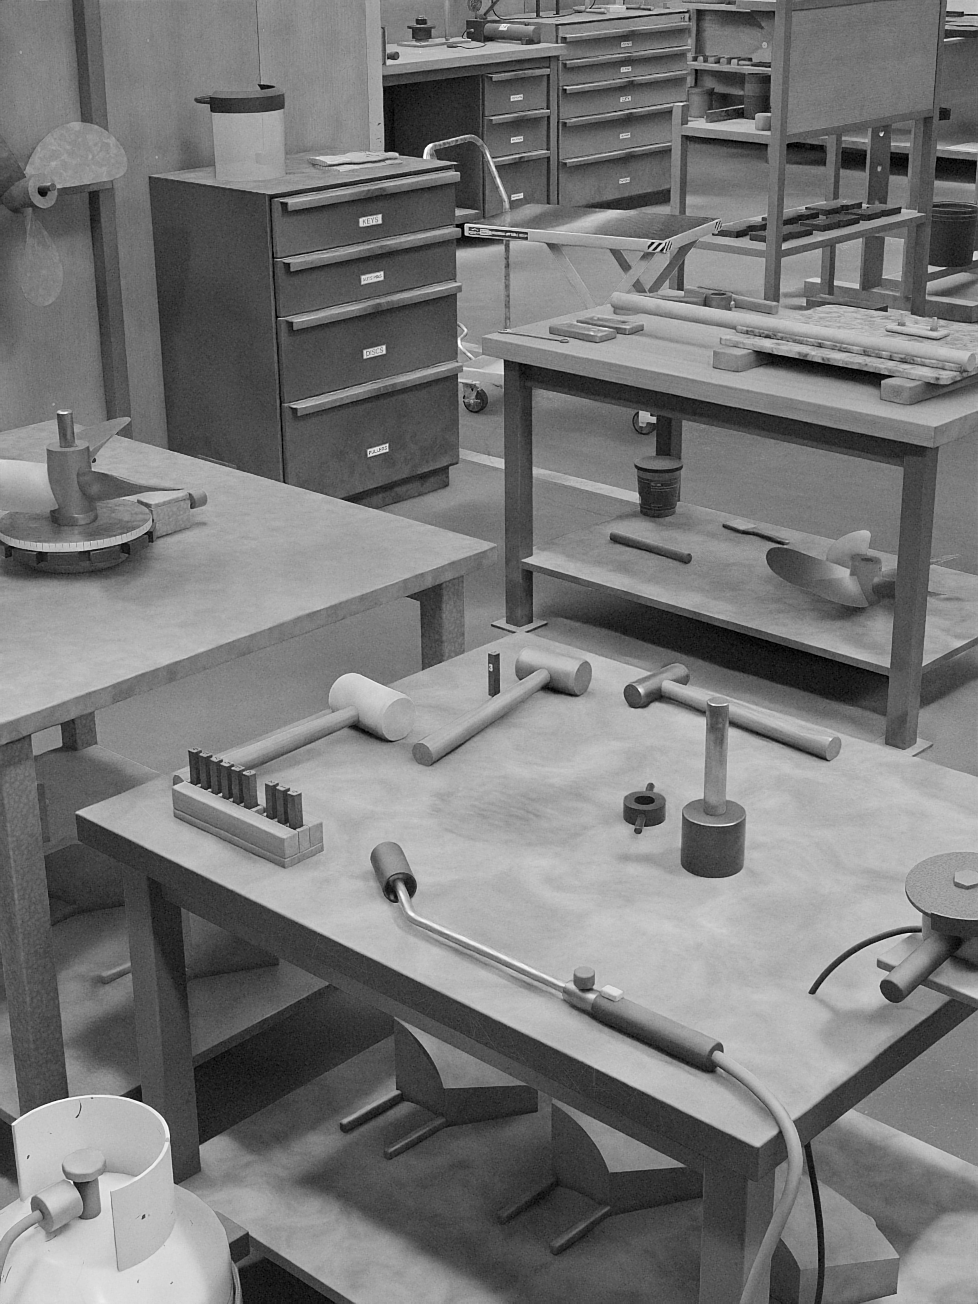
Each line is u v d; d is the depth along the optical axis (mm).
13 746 2464
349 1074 2795
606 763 2510
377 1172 2587
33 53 5102
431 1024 2130
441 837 2326
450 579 2937
